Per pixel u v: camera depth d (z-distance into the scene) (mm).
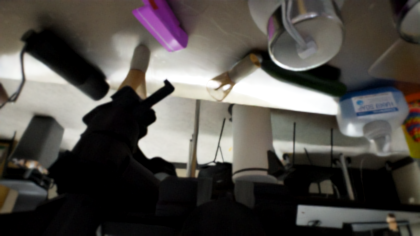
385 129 494
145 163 299
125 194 220
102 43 452
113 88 571
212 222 132
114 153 221
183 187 183
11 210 2916
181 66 499
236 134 2048
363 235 2898
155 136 2894
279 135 2759
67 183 207
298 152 3153
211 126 2633
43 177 2819
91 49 466
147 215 179
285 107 614
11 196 3083
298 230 171
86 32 431
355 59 464
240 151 1938
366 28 403
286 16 133
